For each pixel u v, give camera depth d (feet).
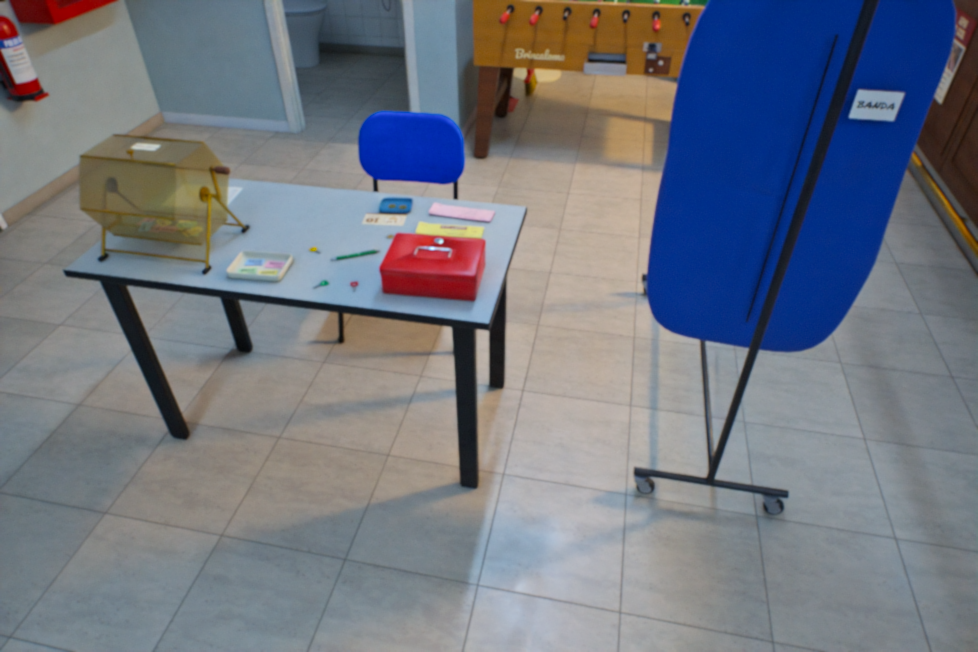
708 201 5.359
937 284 9.776
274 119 14.229
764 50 4.563
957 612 5.890
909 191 12.033
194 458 7.323
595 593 6.056
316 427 7.667
